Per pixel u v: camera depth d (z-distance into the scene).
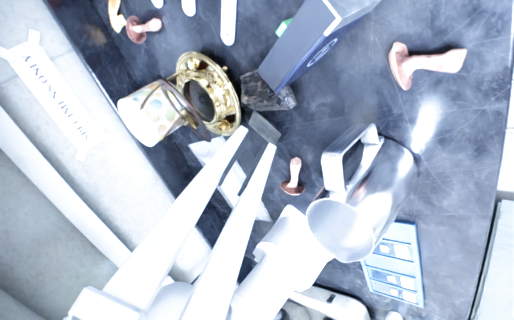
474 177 0.265
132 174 0.551
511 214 0.958
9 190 0.397
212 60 0.332
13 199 0.403
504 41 0.178
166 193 0.618
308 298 0.642
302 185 0.439
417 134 0.271
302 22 0.181
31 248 0.434
